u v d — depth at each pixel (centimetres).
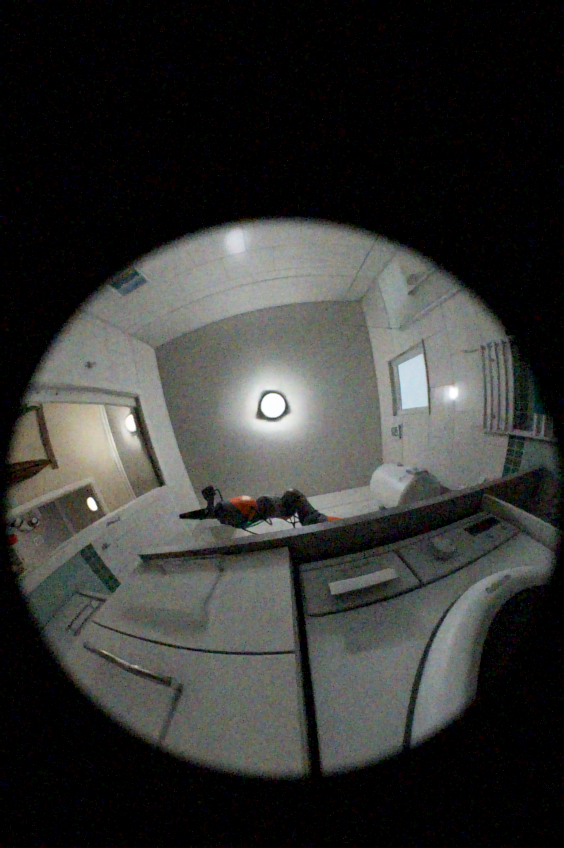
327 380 151.3
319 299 109.5
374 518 32.2
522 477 28.2
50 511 189.9
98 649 10.2
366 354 137.3
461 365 55.3
